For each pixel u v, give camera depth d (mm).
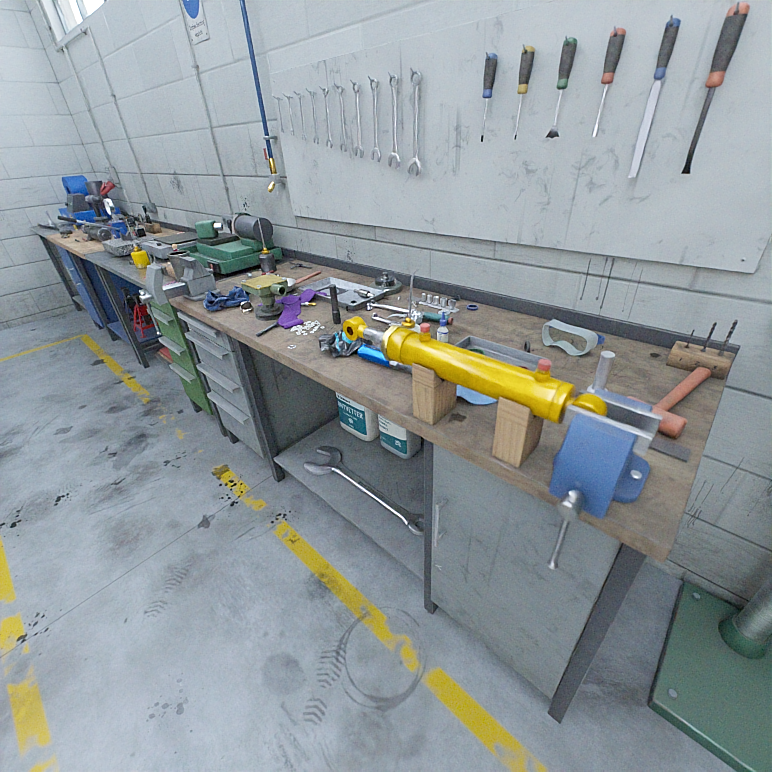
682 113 903
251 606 1446
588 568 761
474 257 1458
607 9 914
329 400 2108
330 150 1688
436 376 820
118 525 1793
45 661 1324
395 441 1804
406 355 856
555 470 642
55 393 2828
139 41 2397
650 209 1019
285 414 1906
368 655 1289
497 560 953
